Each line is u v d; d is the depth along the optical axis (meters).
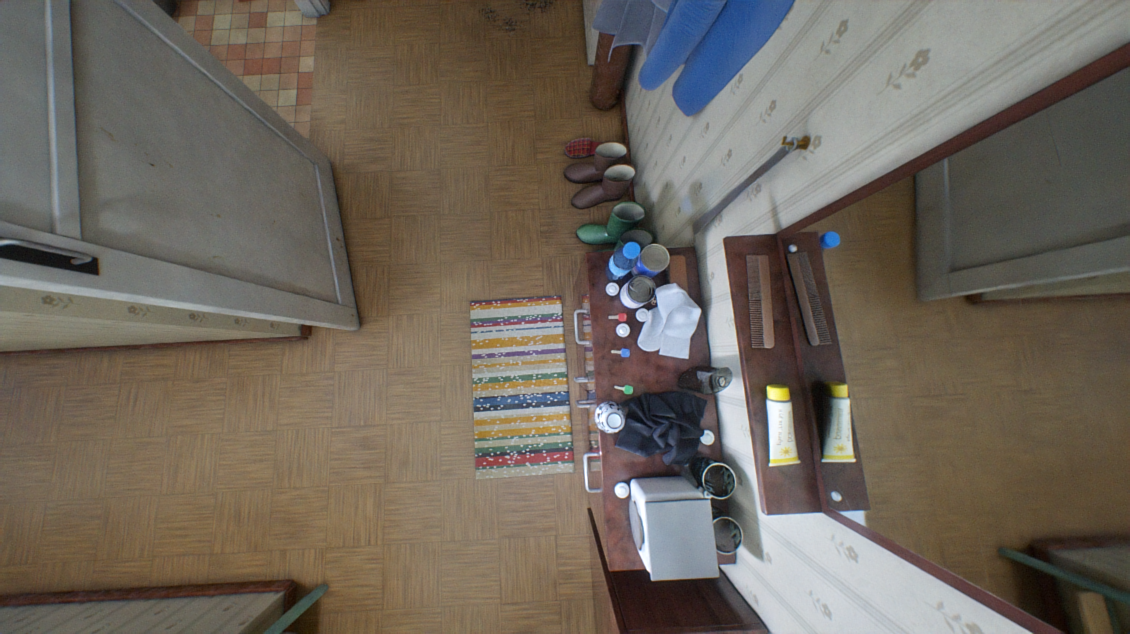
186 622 1.256
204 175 1.000
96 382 1.595
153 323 0.985
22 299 0.741
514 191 1.735
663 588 0.911
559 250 1.684
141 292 0.748
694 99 0.939
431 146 1.778
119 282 0.712
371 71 1.852
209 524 1.494
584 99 1.816
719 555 0.887
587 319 1.059
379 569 1.461
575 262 1.673
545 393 1.569
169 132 0.926
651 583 0.933
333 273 1.530
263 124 1.326
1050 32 0.306
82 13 0.789
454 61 1.859
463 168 1.757
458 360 1.601
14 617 1.332
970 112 0.365
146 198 0.822
